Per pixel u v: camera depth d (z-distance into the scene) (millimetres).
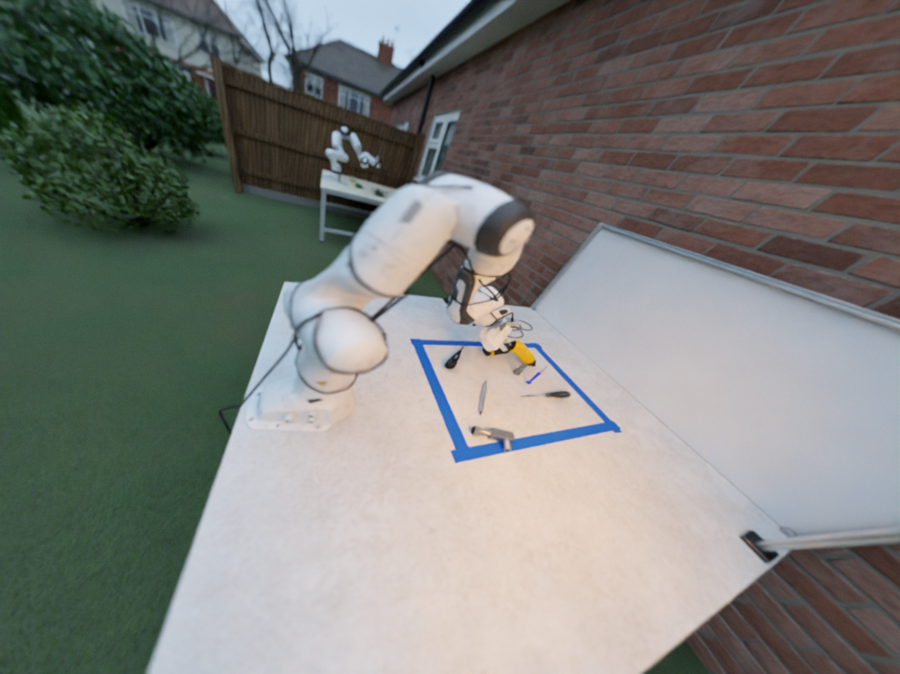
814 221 758
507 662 375
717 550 608
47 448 918
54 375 1126
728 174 929
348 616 370
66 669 601
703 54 1017
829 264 731
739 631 838
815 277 749
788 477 711
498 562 472
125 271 1824
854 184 703
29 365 1132
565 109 1620
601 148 1383
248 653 323
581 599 460
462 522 510
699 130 1013
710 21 1001
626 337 1111
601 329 1213
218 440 1089
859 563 663
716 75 976
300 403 537
